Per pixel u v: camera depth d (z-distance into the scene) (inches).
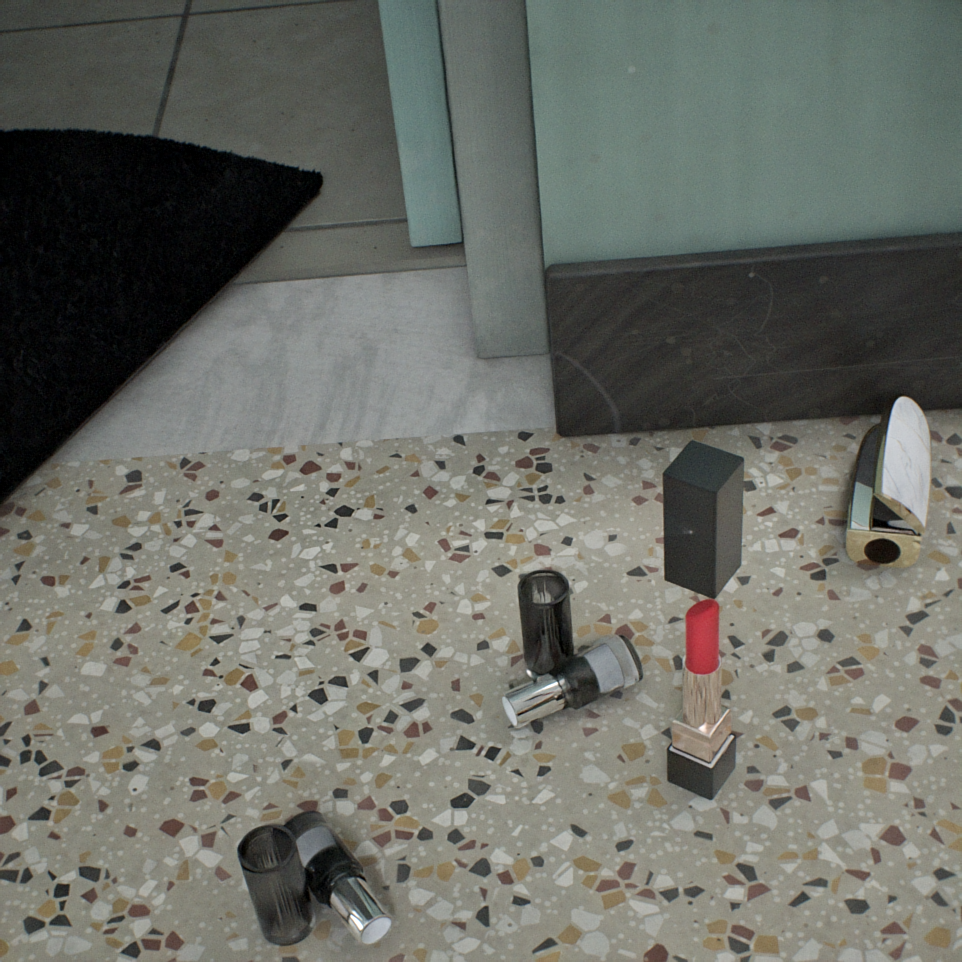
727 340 31.88
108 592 31.81
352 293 38.06
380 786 27.79
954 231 30.73
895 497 29.11
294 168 40.85
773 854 26.04
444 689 29.19
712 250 31.06
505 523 32.06
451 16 30.45
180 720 29.29
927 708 27.80
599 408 33.04
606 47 28.31
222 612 31.11
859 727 27.66
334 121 43.50
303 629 30.58
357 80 44.95
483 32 30.66
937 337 31.79
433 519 32.35
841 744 27.44
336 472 33.64
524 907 25.81
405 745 28.37
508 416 34.35
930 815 26.27
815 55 28.37
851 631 29.19
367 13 47.71
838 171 29.89
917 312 31.40
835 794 26.74
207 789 28.12
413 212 37.61
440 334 36.61
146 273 38.64
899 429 30.33
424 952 25.42
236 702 29.46
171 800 28.03
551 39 28.22
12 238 39.99
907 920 24.96
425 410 34.77
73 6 50.00
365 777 27.96
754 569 30.51
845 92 28.84
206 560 32.17
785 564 30.52
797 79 28.68
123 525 33.14
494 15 30.43
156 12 49.14
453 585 31.00
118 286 38.09
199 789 28.14
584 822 26.85
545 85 28.80
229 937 25.96
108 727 29.35
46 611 31.61
